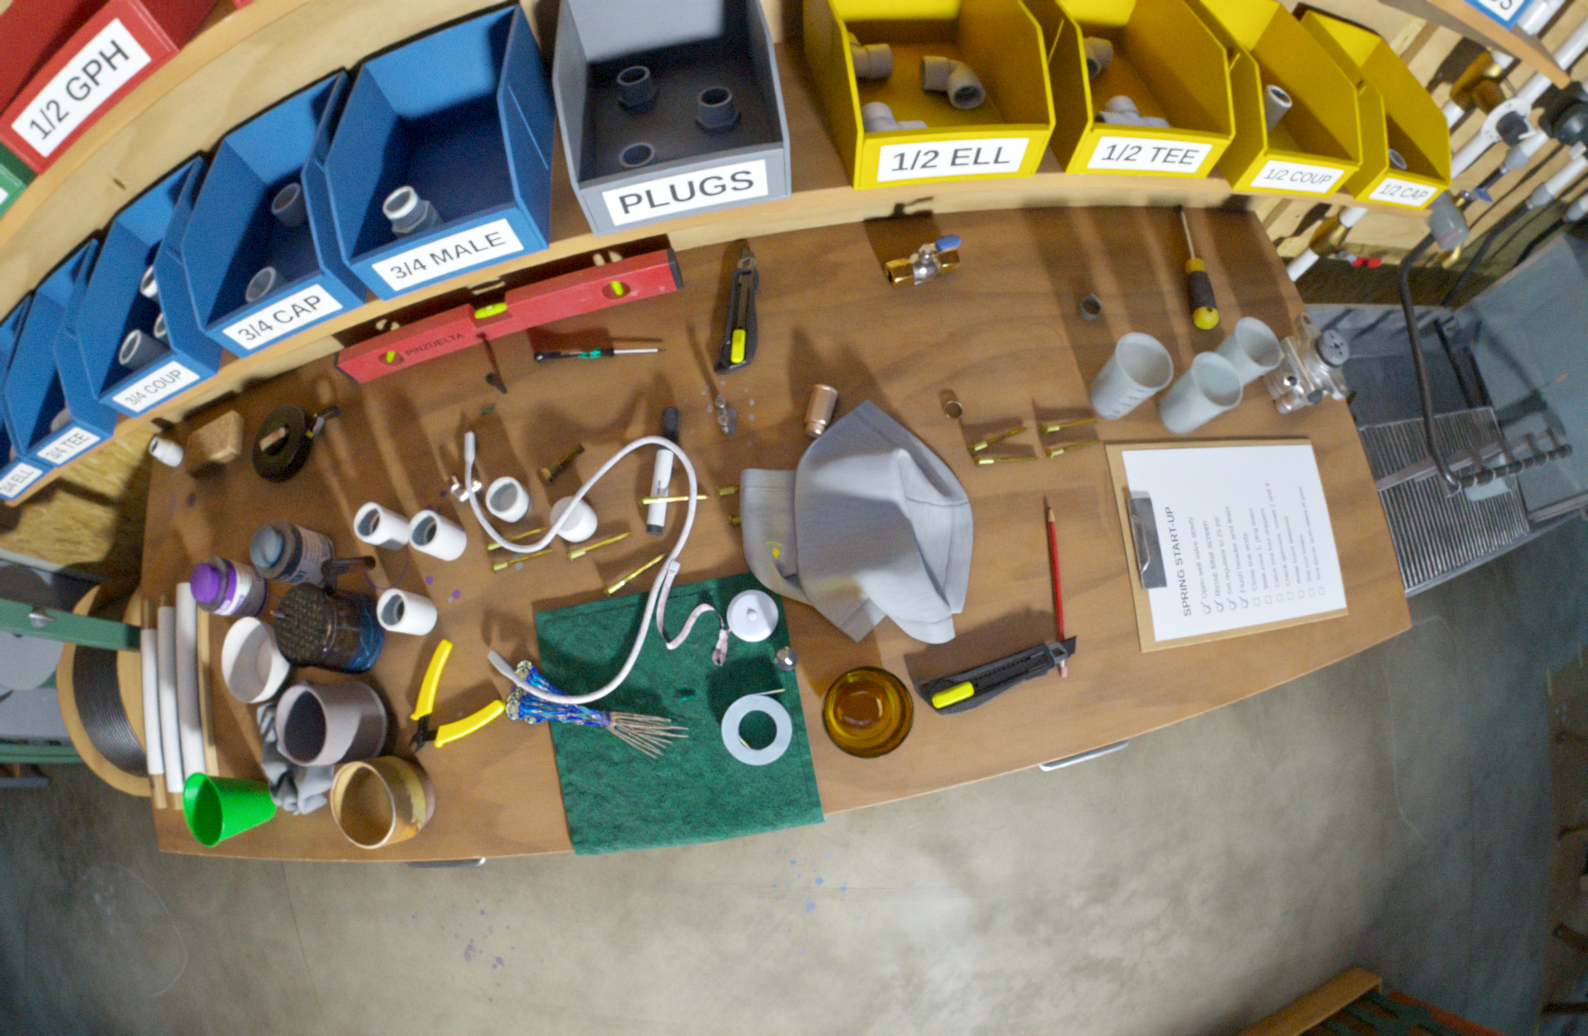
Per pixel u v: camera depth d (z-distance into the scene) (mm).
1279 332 691
